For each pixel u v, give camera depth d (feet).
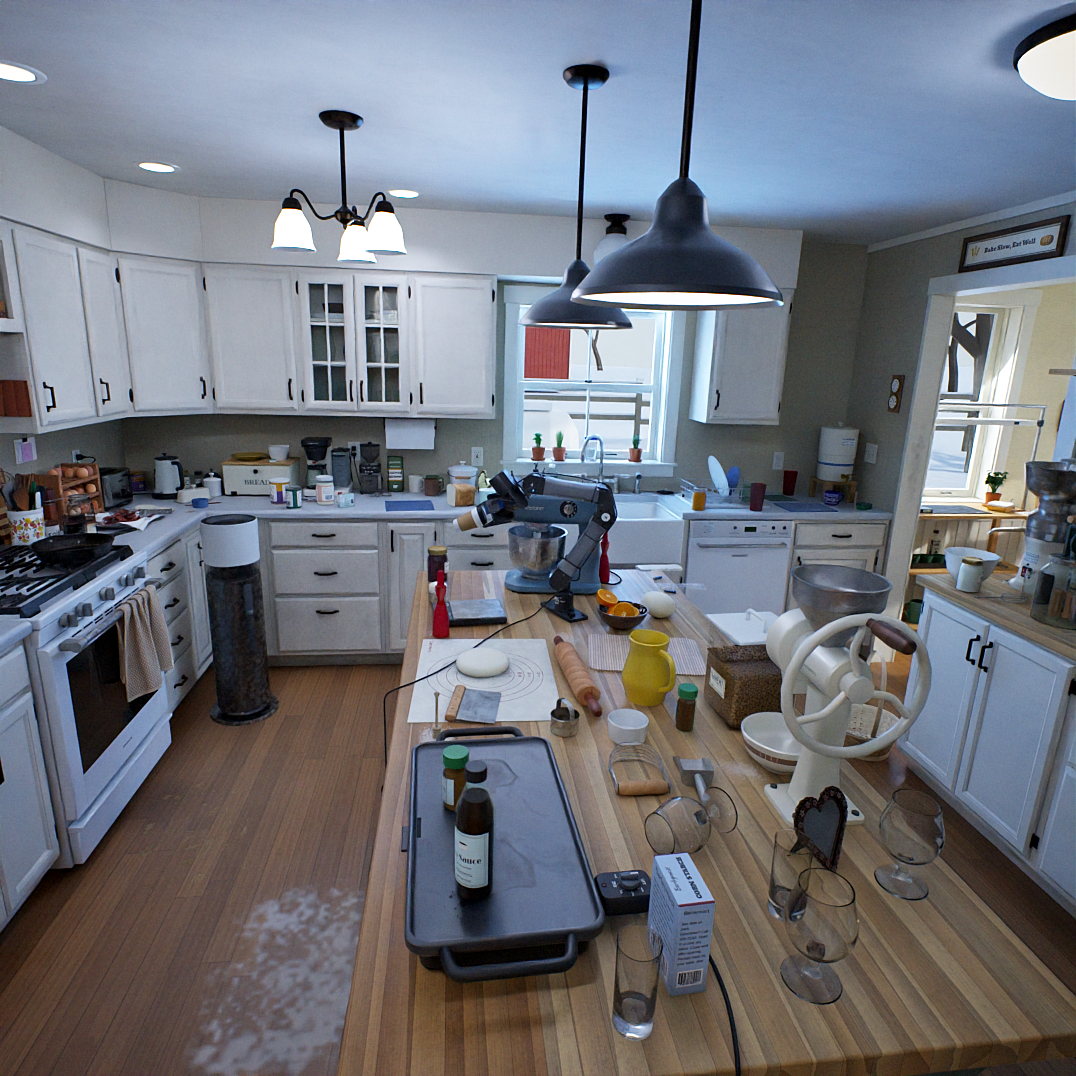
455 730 4.650
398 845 3.847
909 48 5.271
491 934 3.040
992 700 8.105
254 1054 5.650
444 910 3.164
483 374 12.432
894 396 12.864
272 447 12.729
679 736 5.066
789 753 4.422
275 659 12.630
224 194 10.985
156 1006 6.037
